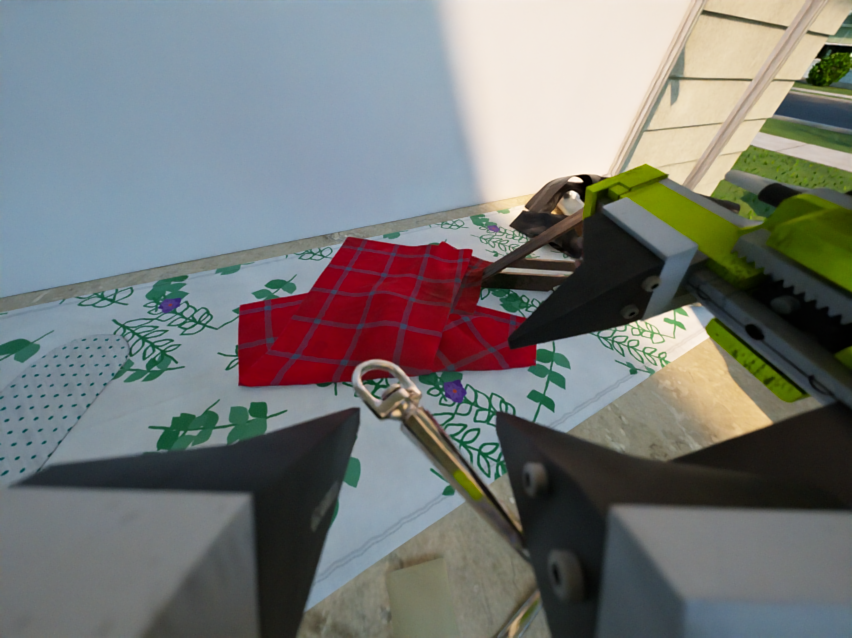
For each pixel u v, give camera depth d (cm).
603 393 31.7
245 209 41.8
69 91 28.1
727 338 12.2
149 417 26.5
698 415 30.7
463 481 8.0
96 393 27.5
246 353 31.9
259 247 50.6
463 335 35.1
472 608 19.4
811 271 8.8
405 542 21.6
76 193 32.7
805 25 44.4
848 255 7.7
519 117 54.0
